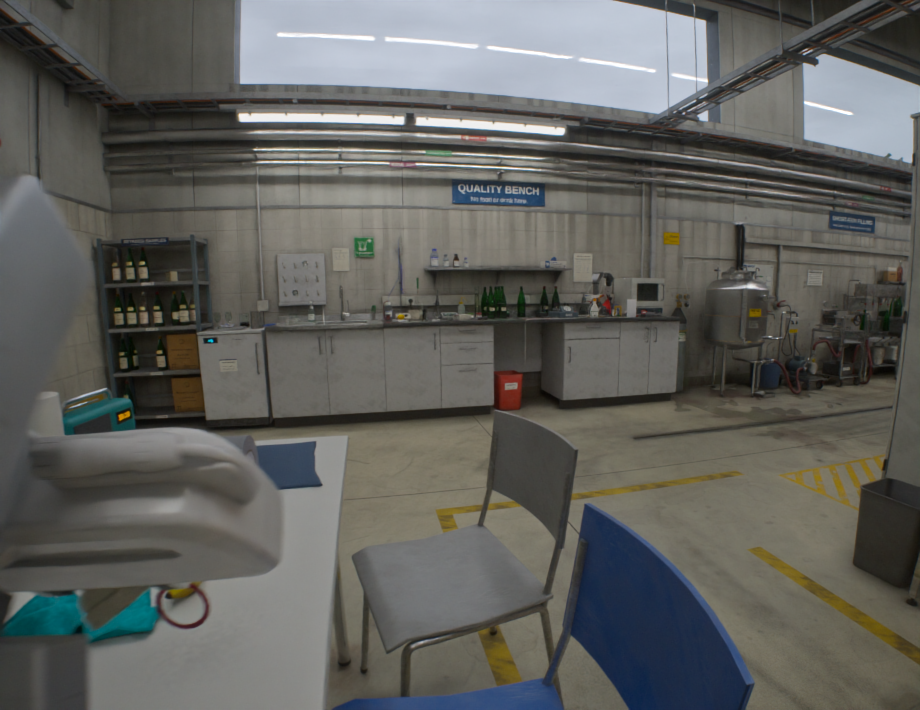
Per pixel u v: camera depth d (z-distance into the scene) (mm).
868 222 5939
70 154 3277
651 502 2513
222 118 4069
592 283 4660
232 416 3937
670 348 4737
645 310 4627
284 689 447
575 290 5109
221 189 4172
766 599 1623
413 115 4145
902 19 5619
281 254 4371
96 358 3710
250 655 493
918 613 1428
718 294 4949
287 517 839
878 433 3523
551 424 4098
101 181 3774
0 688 100
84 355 3526
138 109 3806
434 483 2841
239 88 4057
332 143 4330
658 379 4762
